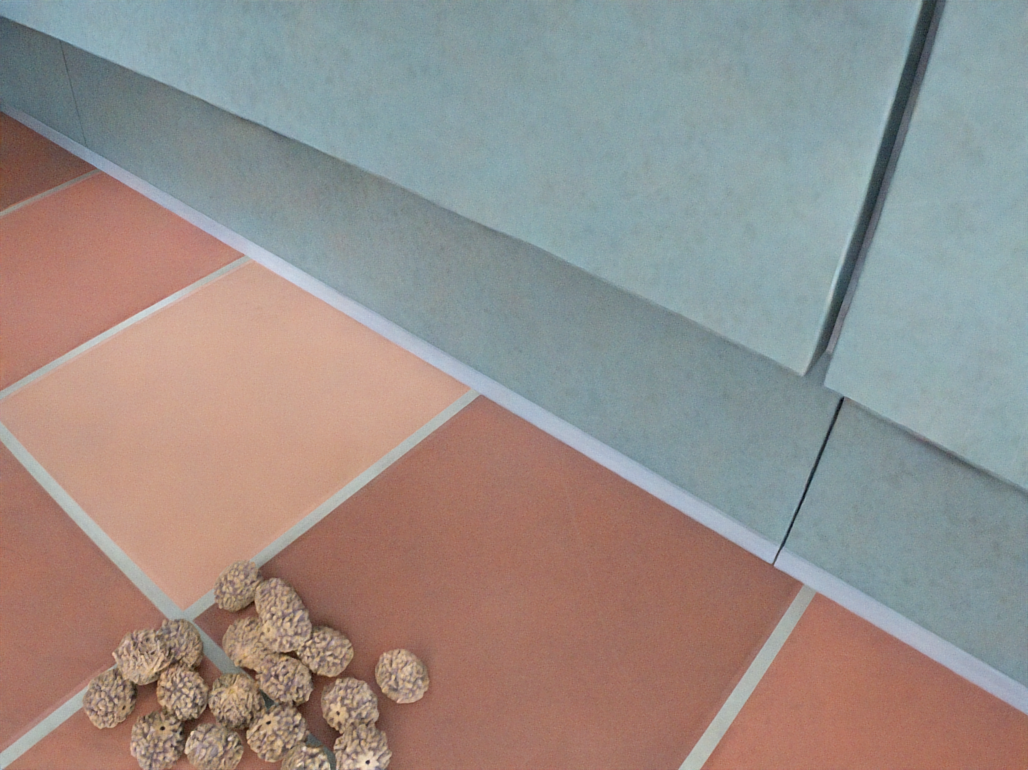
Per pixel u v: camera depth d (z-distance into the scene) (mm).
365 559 377
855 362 228
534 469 421
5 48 661
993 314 194
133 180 613
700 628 355
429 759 309
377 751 293
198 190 557
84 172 640
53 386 454
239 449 424
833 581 361
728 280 243
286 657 319
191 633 325
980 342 200
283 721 299
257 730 298
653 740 317
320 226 483
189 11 347
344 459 422
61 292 520
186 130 528
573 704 328
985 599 313
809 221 216
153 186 599
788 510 361
